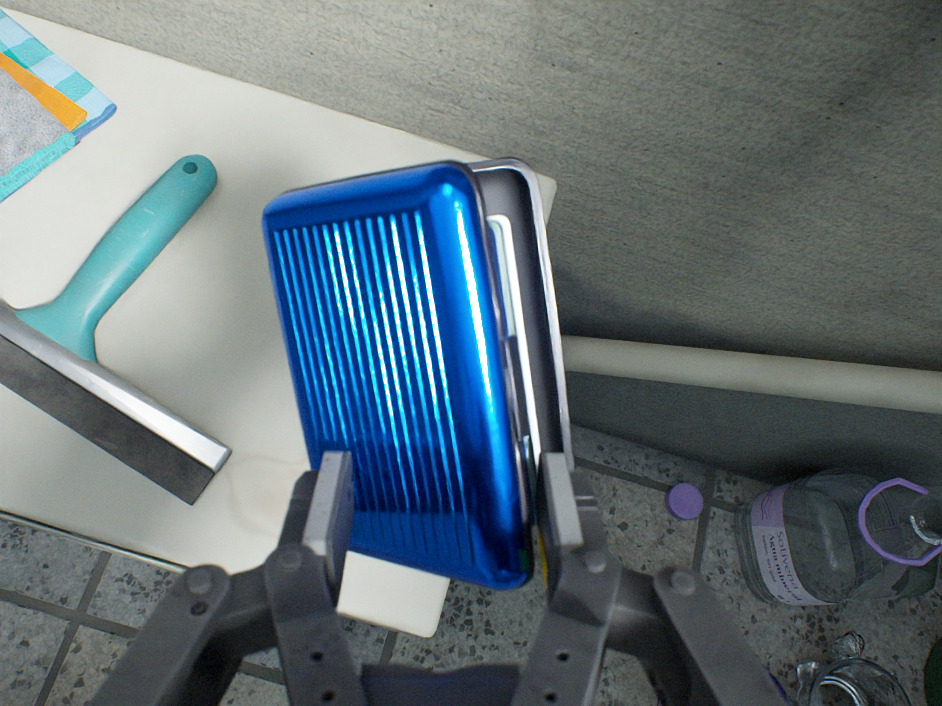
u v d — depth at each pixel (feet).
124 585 3.270
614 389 3.242
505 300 0.643
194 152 1.651
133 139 1.644
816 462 3.376
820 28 1.386
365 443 0.665
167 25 1.875
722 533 3.672
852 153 1.644
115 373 1.466
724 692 0.458
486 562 0.613
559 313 2.729
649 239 2.151
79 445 1.412
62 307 1.438
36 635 3.158
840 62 1.441
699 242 2.099
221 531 1.392
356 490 0.692
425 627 1.379
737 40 1.460
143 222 1.492
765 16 1.395
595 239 2.227
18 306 1.487
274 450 1.454
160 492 1.402
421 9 1.606
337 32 1.737
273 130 1.695
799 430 3.101
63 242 1.544
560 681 0.445
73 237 1.550
